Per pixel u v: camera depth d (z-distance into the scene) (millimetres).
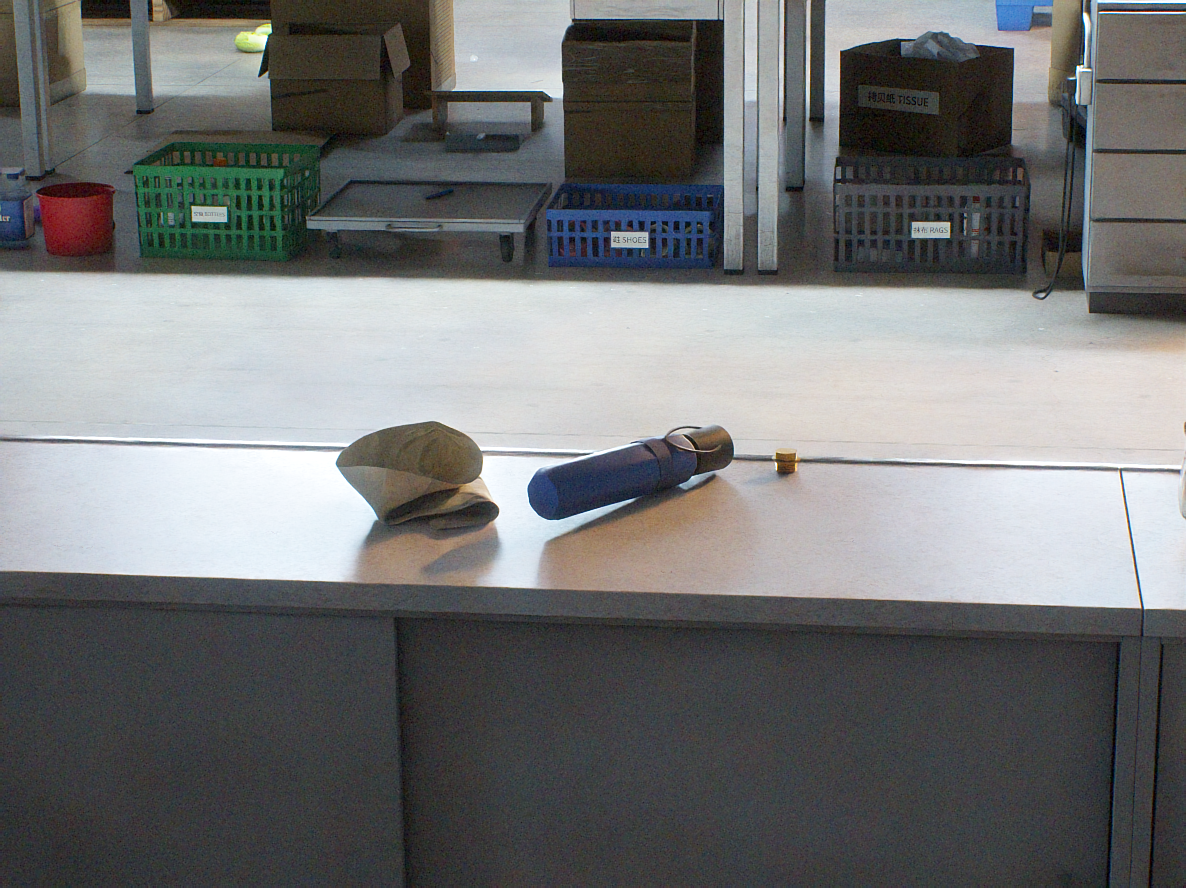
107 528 2536
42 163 8771
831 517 2540
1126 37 6704
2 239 7794
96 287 7351
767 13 7189
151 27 12020
